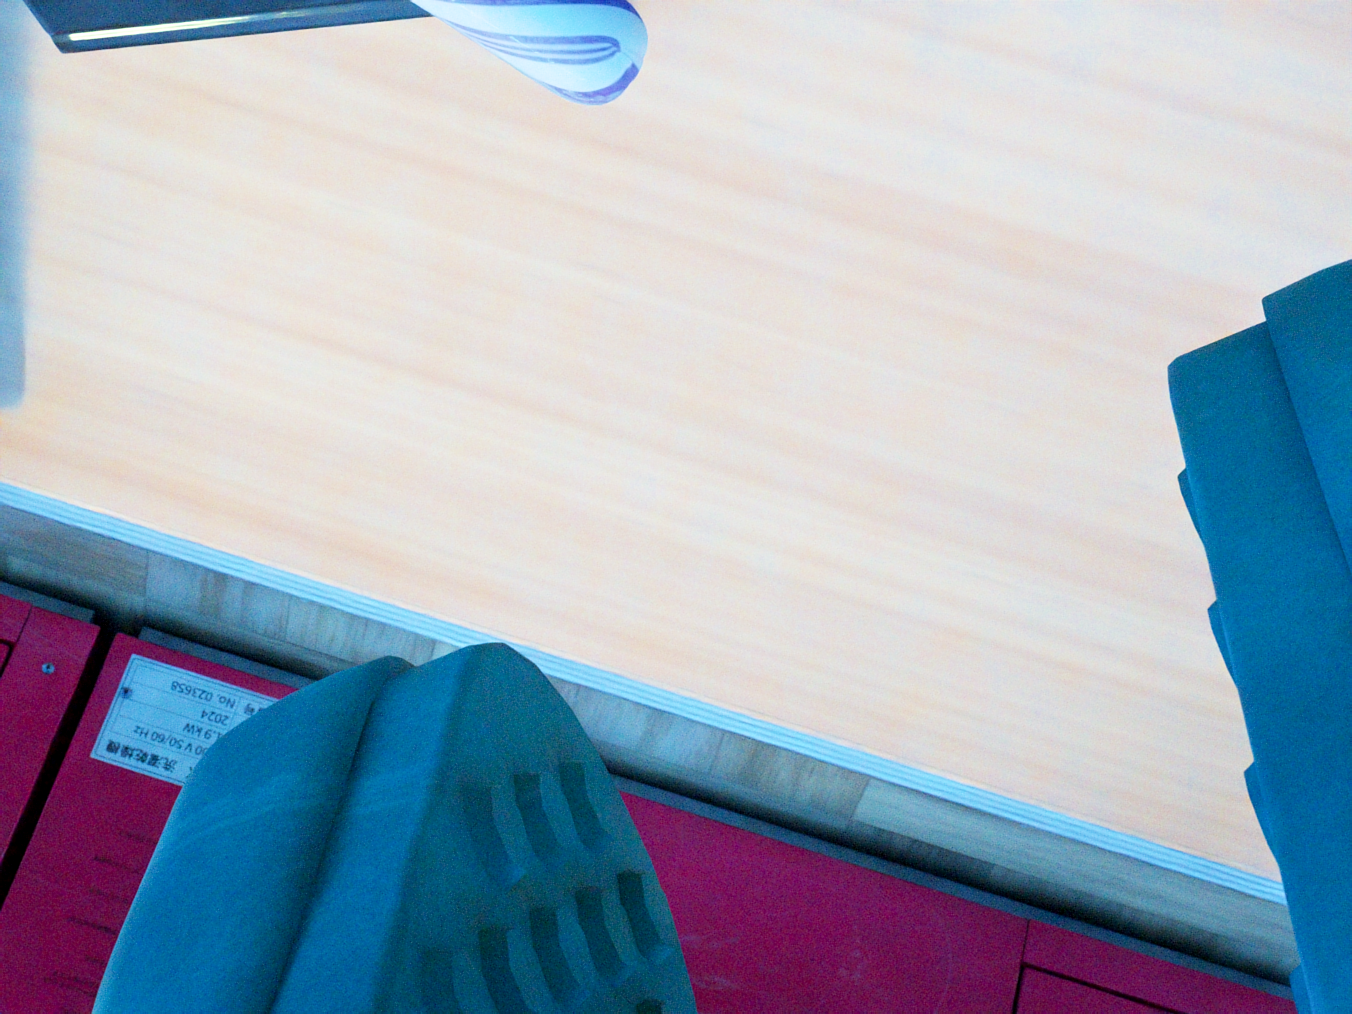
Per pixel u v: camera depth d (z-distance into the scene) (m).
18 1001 1.771
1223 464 0.082
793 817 1.923
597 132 0.365
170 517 0.458
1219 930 1.889
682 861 1.883
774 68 0.349
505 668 0.096
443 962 0.080
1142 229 0.353
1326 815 0.065
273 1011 0.078
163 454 0.445
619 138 0.365
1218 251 0.352
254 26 0.352
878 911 1.881
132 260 0.411
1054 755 0.443
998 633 0.423
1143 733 0.432
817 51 0.345
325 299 0.406
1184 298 0.360
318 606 1.883
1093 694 0.428
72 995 1.778
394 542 0.447
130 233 0.406
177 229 0.403
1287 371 0.084
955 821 1.874
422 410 0.419
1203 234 0.351
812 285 0.376
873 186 0.360
